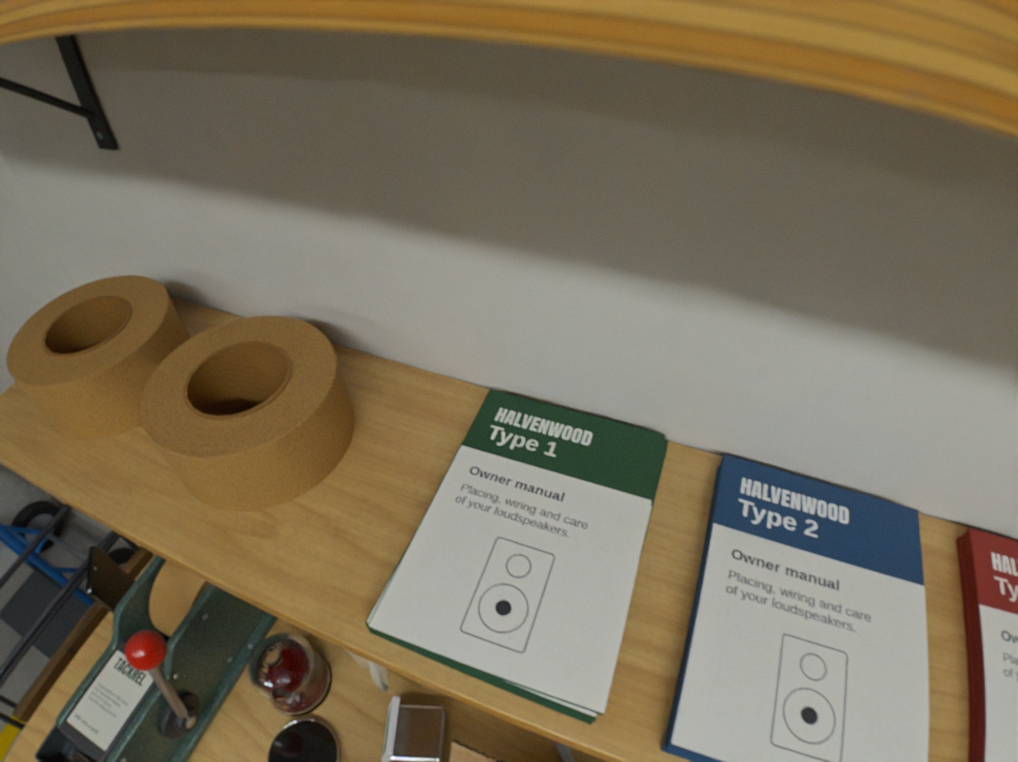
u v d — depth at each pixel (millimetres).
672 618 355
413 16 66
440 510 386
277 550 387
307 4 70
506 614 336
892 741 279
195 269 545
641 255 351
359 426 465
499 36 65
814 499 390
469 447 424
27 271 708
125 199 509
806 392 375
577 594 345
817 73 55
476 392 492
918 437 362
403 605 340
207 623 661
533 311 417
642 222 335
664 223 330
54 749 616
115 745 559
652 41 59
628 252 353
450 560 361
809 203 289
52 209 573
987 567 351
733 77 261
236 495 391
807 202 289
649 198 323
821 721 290
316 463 411
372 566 380
